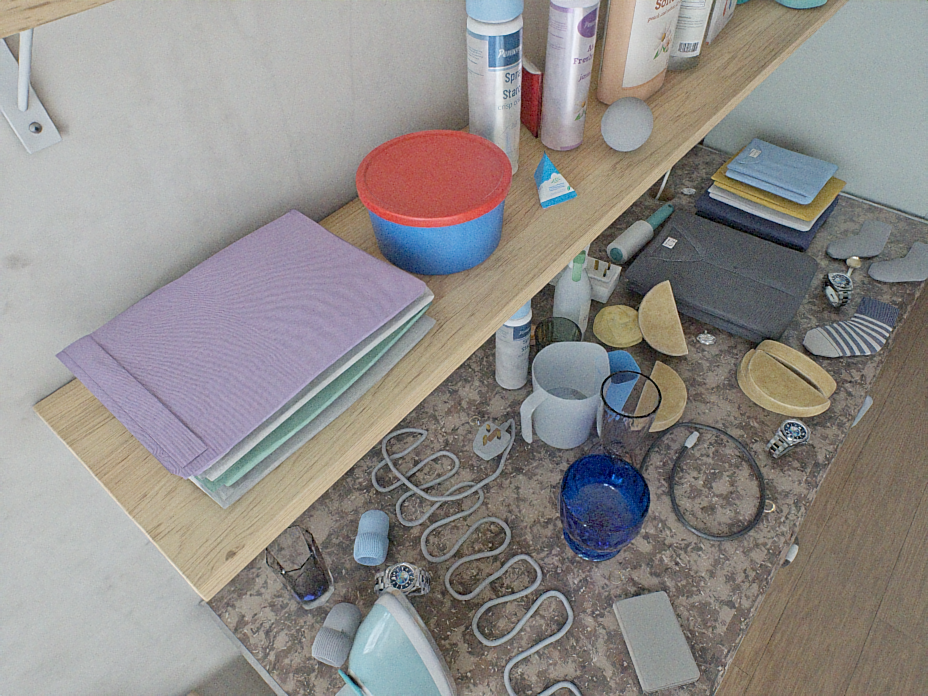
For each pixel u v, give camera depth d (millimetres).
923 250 1268
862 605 1691
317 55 585
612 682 773
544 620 825
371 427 500
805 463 967
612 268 1206
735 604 830
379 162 618
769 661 1606
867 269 1254
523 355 1016
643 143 741
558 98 710
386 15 626
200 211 566
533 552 887
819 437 997
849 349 1103
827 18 1026
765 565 864
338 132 649
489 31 596
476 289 604
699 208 1356
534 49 852
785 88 1392
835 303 1189
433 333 567
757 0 1049
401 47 662
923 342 2299
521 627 816
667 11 756
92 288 521
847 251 1275
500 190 576
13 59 402
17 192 445
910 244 1299
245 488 458
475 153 623
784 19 994
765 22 990
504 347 1000
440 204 568
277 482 470
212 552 435
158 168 516
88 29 431
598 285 1185
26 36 321
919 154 1301
